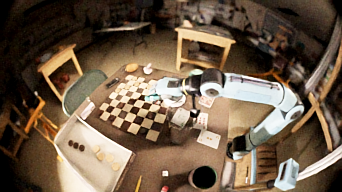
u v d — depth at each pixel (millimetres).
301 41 2319
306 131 933
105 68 2063
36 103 1044
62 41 2124
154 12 4882
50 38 1799
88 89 616
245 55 3038
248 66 2440
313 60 1842
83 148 307
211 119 459
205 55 1793
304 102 1537
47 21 1270
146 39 3445
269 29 3205
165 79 394
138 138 386
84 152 302
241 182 450
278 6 1541
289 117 238
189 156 345
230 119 1280
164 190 245
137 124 427
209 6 3800
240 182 458
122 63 2197
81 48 3062
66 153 272
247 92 259
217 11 3834
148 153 347
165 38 3532
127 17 5199
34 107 977
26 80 1081
